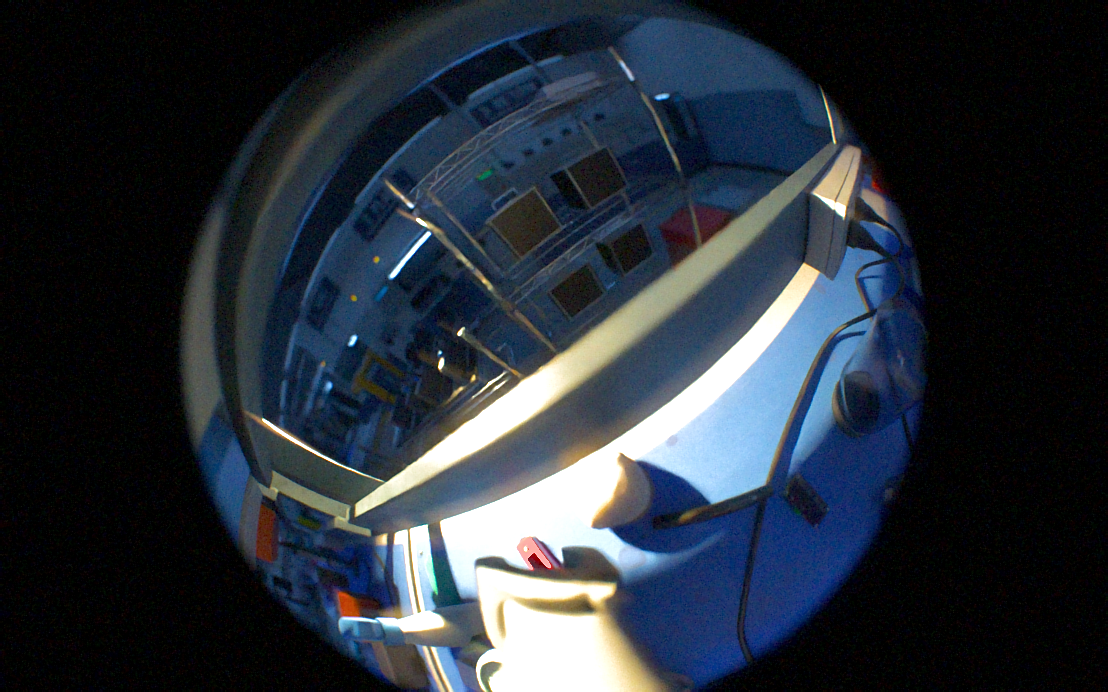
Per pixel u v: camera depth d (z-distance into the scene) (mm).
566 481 248
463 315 2627
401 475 160
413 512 176
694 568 109
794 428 123
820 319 140
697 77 887
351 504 205
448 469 131
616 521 164
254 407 54
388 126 2254
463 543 253
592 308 1806
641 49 897
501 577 82
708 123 1510
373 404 2949
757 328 205
